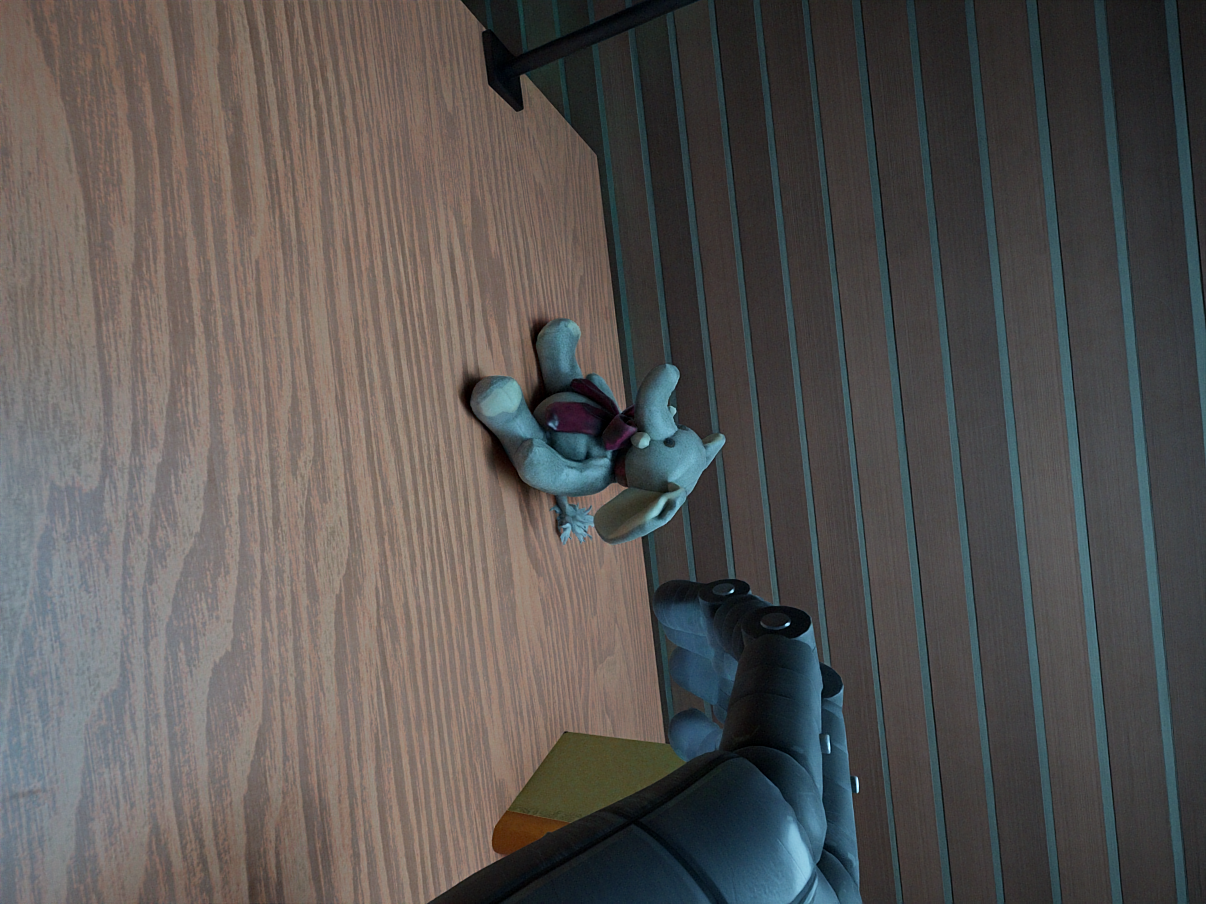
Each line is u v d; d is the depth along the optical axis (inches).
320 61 14.53
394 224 16.58
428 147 18.53
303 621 12.45
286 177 13.19
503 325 21.96
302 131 13.76
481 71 22.33
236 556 11.19
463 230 19.99
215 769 10.42
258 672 11.37
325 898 12.27
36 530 8.40
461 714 17.22
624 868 2.08
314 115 14.17
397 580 15.25
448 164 19.52
